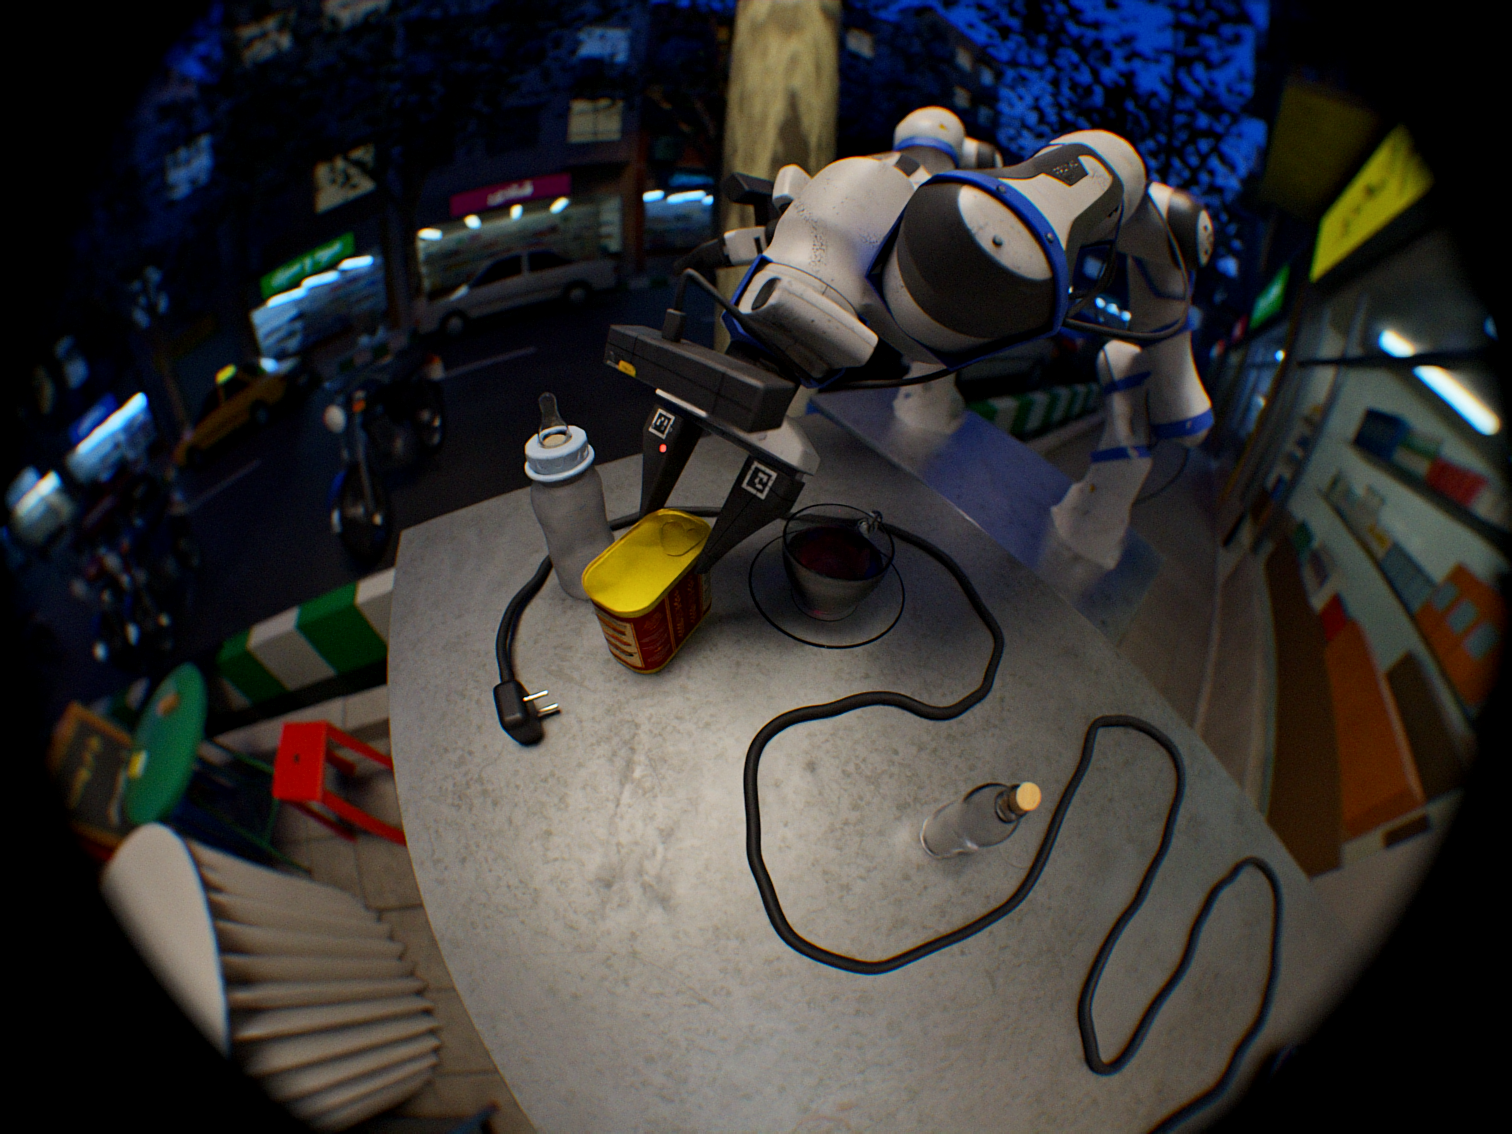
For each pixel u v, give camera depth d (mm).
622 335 225
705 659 312
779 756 254
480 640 297
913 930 152
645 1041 84
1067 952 106
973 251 146
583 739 249
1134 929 96
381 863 593
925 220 156
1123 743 234
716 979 128
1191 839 133
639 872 182
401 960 342
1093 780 215
